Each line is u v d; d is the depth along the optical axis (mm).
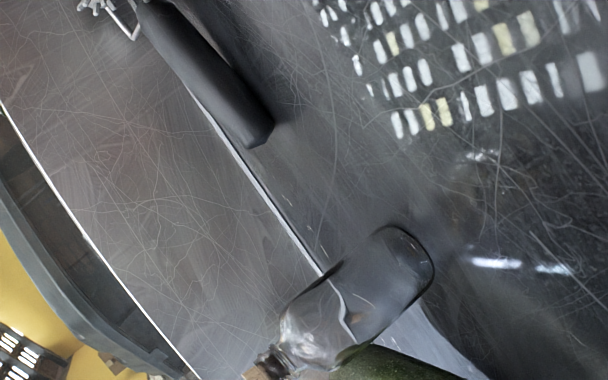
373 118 199
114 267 350
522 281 181
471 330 245
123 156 357
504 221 169
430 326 288
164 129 369
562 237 148
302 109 245
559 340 182
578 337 170
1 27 324
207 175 380
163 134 369
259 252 391
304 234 377
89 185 347
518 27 114
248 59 259
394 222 242
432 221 211
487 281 203
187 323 367
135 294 355
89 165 348
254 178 387
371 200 247
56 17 341
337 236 320
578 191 131
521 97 128
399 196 221
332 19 177
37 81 335
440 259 226
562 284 161
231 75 273
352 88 197
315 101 229
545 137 130
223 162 385
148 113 365
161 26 266
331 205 295
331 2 171
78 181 344
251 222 390
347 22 171
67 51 344
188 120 376
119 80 358
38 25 335
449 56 142
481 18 122
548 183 139
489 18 120
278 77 244
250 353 384
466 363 278
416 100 169
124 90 359
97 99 352
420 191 204
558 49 108
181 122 374
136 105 362
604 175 119
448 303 248
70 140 343
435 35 141
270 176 354
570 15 99
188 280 370
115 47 358
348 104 207
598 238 134
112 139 355
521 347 212
